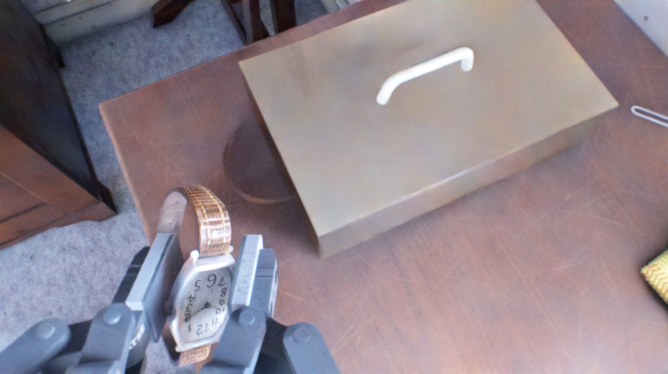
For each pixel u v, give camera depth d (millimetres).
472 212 427
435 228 421
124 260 1137
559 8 519
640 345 384
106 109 466
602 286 402
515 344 384
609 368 377
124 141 453
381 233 419
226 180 438
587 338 386
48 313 1088
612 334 387
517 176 441
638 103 473
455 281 403
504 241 417
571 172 443
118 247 1149
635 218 426
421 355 380
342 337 385
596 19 514
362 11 516
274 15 866
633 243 417
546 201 432
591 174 443
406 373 375
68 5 1297
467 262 409
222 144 452
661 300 398
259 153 449
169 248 181
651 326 390
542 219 425
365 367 376
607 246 416
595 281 404
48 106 1037
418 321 390
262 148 451
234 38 1395
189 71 484
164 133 456
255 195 432
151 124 460
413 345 383
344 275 404
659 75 486
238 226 421
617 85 481
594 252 414
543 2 522
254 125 460
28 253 1142
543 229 421
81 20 1344
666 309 395
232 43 1387
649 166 446
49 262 1134
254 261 175
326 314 392
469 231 420
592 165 446
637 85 481
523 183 439
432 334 386
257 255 181
